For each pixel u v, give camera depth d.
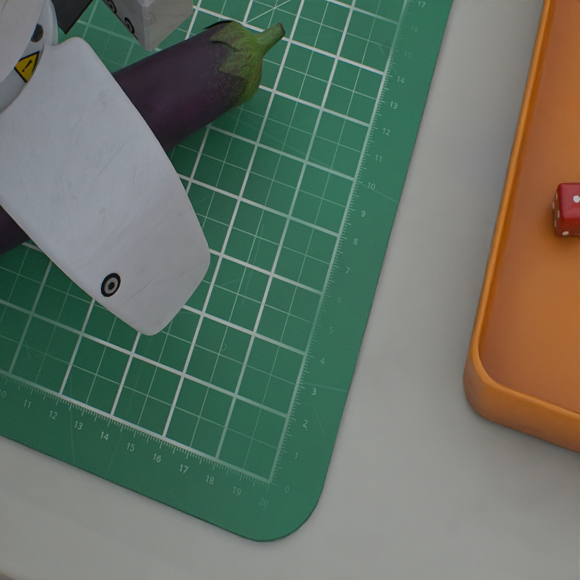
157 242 0.414
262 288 0.525
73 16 0.448
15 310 0.522
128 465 0.497
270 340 0.516
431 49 0.568
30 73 0.422
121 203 0.400
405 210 0.542
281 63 0.566
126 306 0.421
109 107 0.405
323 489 0.496
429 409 0.508
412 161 0.551
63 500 0.495
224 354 0.514
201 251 0.440
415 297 0.526
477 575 0.483
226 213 0.538
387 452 0.501
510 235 0.533
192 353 0.514
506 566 0.484
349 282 0.525
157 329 0.448
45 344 0.516
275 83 0.562
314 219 0.536
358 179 0.543
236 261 0.529
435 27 0.572
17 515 0.493
